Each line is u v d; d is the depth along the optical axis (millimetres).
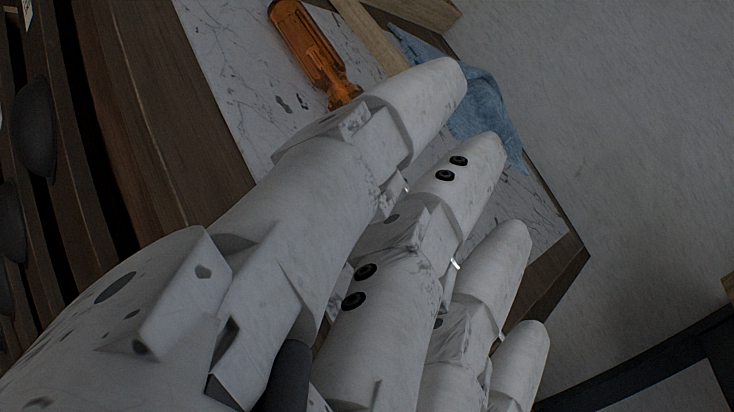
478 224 396
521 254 100
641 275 596
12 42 486
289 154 59
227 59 275
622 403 617
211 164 222
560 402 611
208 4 294
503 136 533
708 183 532
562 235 566
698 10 509
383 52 442
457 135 474
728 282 439
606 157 613
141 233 338
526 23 655
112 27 225
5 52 422
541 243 489
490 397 89
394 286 62
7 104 397
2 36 428
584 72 617
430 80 83
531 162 665
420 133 77
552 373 681
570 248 572
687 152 546
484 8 689
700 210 541
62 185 286
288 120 284
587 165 630
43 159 286
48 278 351
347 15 450
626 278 609
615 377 564
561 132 646
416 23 653
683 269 560
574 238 613
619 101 594
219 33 284
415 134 76
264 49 312
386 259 67
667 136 560
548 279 454
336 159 56
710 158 527
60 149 285
